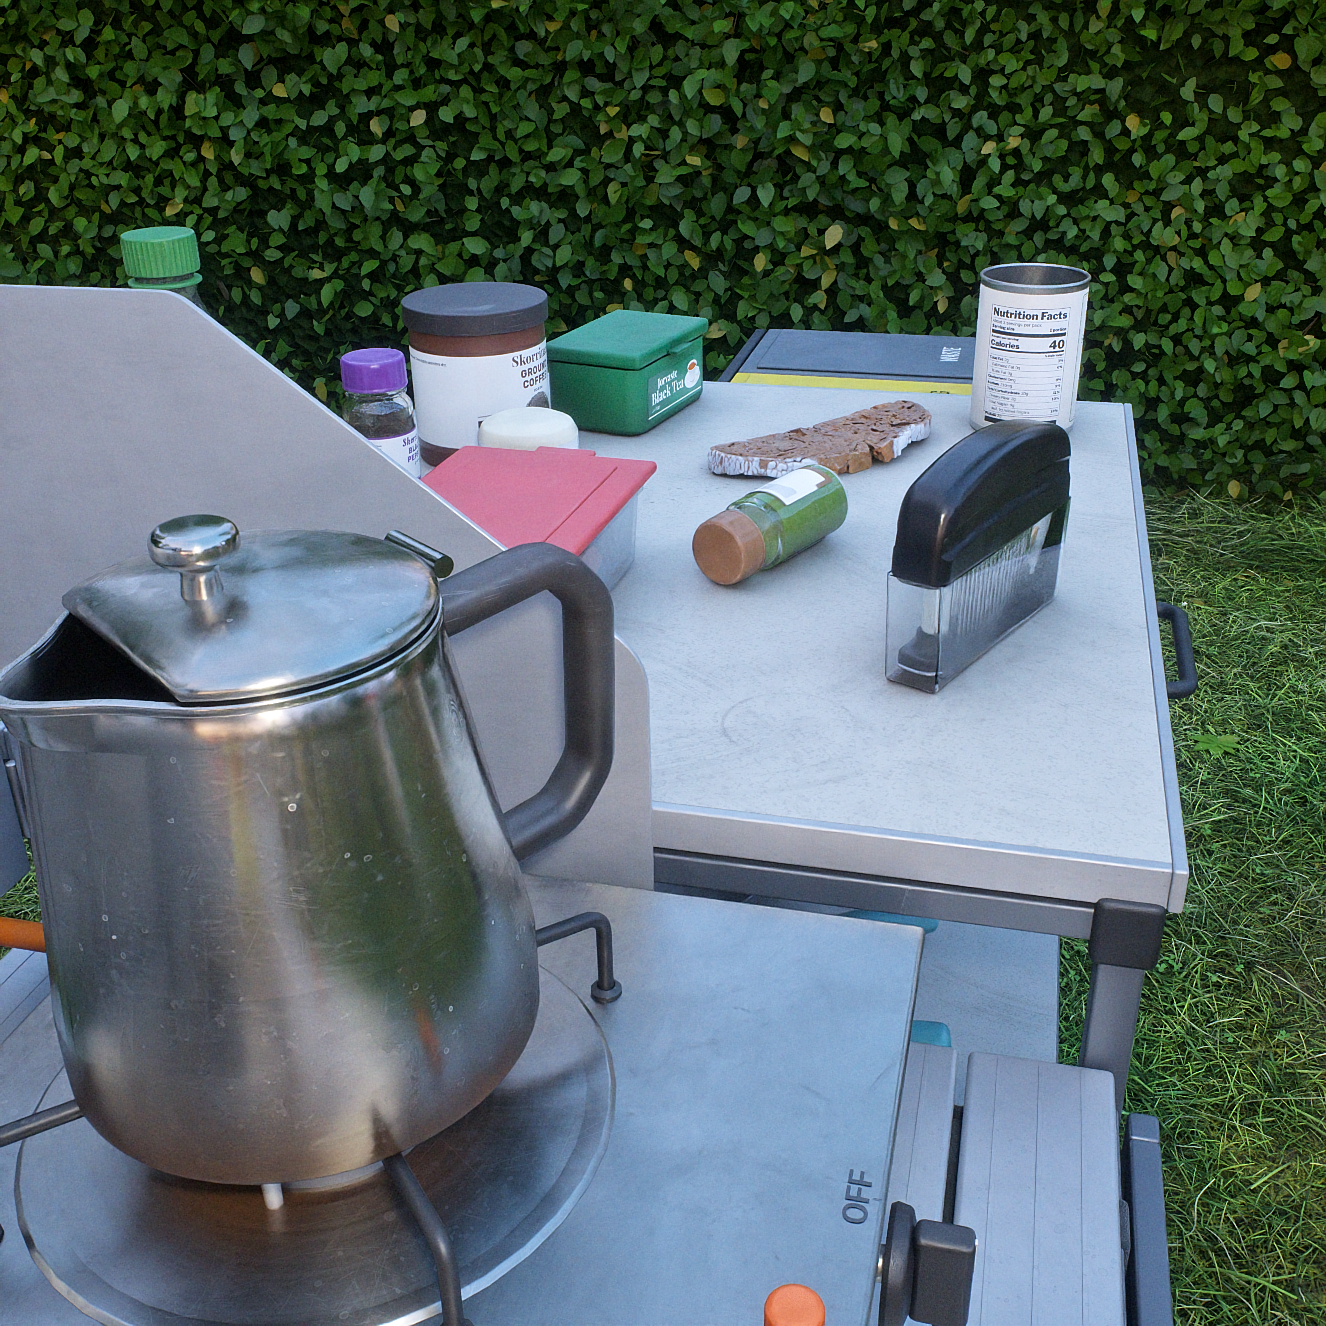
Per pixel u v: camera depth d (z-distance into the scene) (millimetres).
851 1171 460
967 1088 602
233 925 380
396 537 445
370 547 429
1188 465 2983
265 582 401
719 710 686
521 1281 425
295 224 3237
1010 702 688
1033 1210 544
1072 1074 607
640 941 566
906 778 629
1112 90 2697
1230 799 2085
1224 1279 1350
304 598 392
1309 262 2734
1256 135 2709
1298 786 2058
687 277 3046
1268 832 1997
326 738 375
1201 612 2646
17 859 686
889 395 1135
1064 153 2743
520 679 594
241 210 3250
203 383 564
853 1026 521
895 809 607
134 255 613
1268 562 2824
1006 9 2689
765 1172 461
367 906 390
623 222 3034
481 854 424
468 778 419
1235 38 2620
